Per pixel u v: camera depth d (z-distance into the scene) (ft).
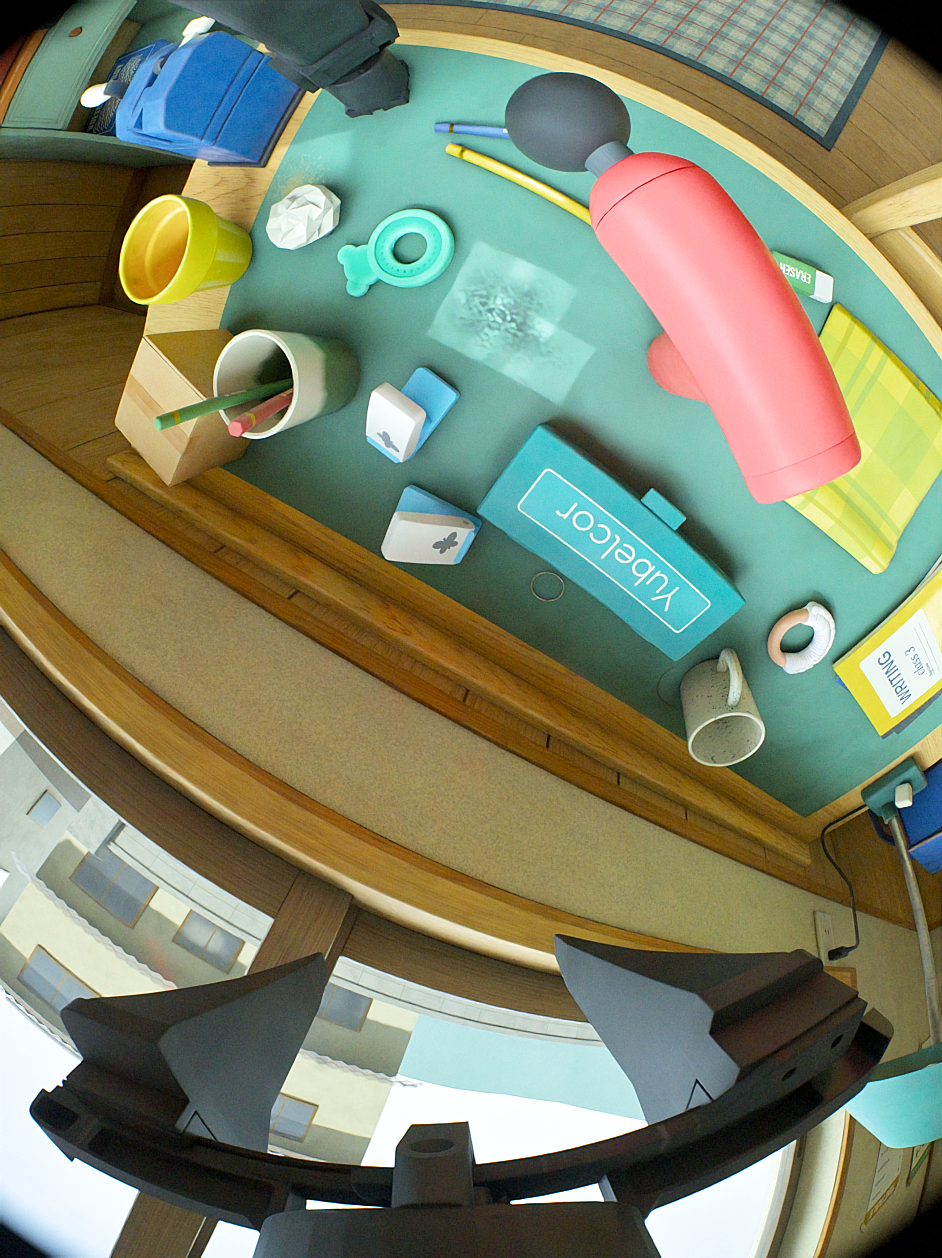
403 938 0.966
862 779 1.313
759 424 0.373
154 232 0.593
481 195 0.633
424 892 0.864
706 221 0.237
